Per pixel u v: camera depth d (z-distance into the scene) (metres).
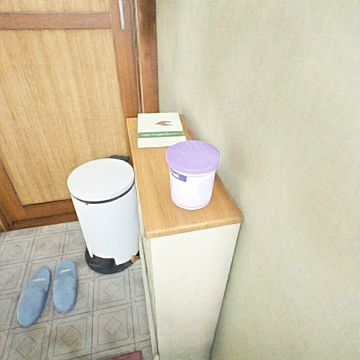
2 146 1.143
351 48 0.184
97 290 1.082
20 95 1.038
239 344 0.493
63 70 1.021
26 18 0.890
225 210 0.405
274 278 0.331
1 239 1.289
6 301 1.039
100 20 0.943
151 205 0.412
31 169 1.240
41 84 1.032
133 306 1.031
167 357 0.676
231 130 0.404
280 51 0.262
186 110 0.664
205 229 0.397
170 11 0.699
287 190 0.280
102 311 1.013
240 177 0.394
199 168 0.349
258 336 0.402
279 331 0.336
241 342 0.480
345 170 0.202
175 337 0.611
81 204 0.956
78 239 1.297
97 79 1.070
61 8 0.907
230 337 0.542
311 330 0.270
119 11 0.939
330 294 0.235
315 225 0.243
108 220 0.996
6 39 0.920
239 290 0.457
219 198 0.428
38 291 1.014
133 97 1.137
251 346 0.435
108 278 1.127
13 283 1.102
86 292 1.074
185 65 0.619
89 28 0.950
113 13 0.938
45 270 1.132
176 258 0.424
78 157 1.260
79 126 1.170
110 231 1.033
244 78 0.342
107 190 0.938
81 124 1.167
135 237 1.156
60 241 1.285
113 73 1.070
